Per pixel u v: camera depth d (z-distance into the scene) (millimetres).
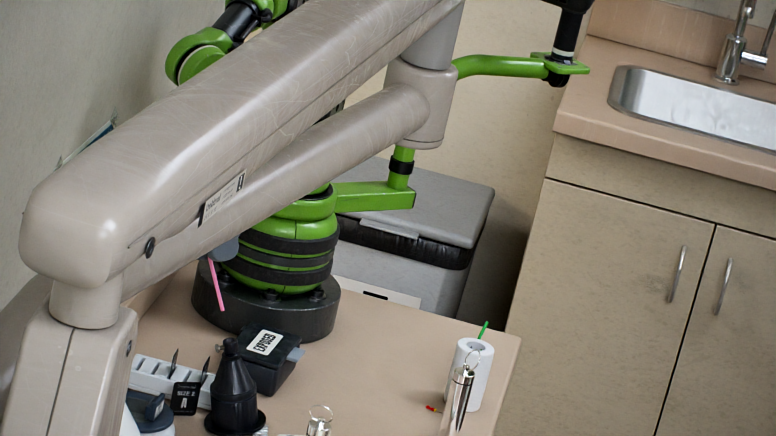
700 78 3865
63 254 954
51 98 1840
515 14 4013
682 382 3616
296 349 2329
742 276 3534
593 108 3529
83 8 1865
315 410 2289
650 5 3938
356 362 2428
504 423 3704
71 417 988
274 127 1152
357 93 4124
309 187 1453
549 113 4065
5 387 1126
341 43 1271
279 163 1418
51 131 1870
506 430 3707
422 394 2386
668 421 3645
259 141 1130
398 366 2443
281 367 2294
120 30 2021
